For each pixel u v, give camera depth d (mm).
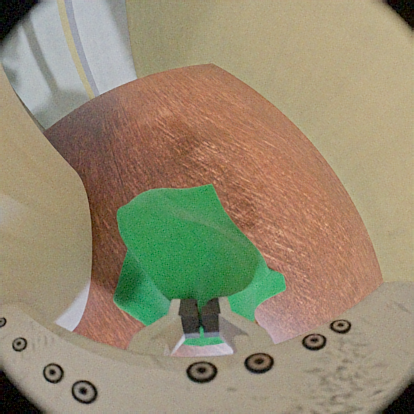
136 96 212
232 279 77
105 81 1091
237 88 246
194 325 59
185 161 172
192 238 98
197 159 174
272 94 292
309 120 254
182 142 181
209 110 209
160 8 275
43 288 50
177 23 314
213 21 229
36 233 54
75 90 908
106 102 205
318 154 208
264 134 203
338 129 206
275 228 156
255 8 130
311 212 169
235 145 188
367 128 149
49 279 59
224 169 174
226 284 73
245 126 204
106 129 180
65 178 102
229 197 162
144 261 83
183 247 94
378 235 199
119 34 670
